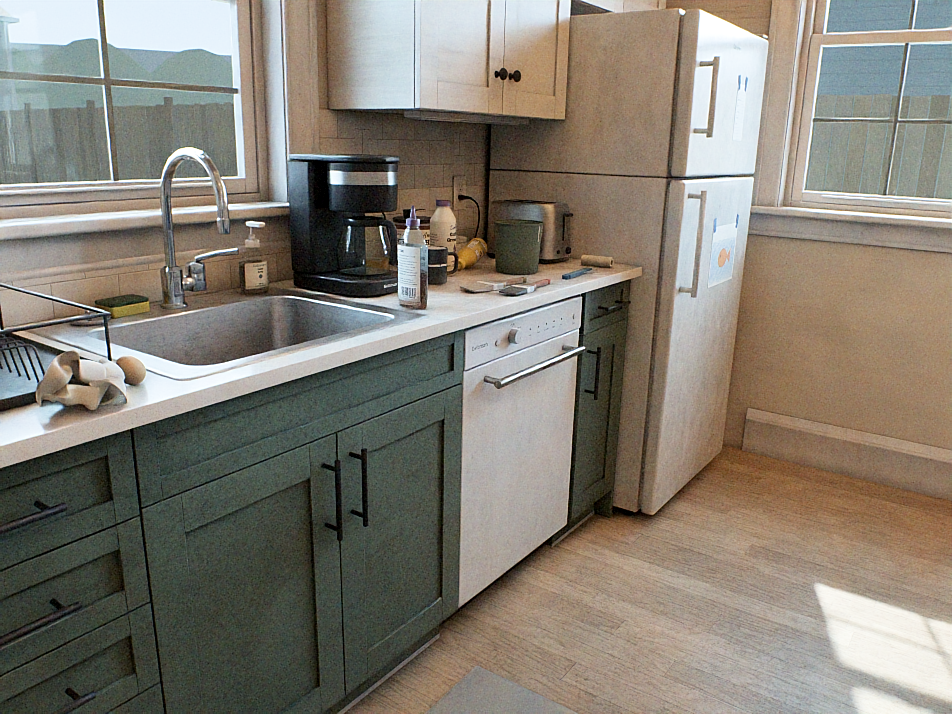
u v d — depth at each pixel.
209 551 1.296
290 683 1.523
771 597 2.277
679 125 2.334
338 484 1.461
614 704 1.823
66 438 1.010
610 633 2.094
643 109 2.388
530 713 1.776
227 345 1.777
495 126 2.712
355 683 1.686
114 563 1.150
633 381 2.612
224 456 1.278
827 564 2.466
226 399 1.217
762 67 2.805
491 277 2.215
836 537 2.642
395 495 1.697
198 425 1.233
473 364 1.851
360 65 2.019
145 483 1.161
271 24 1.956
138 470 1.147
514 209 2.495
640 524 2.709
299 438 1.413
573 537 2.608
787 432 3.259
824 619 2.172
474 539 2.011
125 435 1.119
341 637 1.617
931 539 2.637
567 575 2.376
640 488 2.699
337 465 1.450
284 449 1.387
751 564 2.459
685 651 2.023
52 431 0.992
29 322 1.554
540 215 2.447
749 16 3.004
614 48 2.399
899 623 2.156
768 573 2.408
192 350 1.701
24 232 1.475
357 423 1.547
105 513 1.114
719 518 2.765
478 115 2.279
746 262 3.222
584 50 2.458
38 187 1.605
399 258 1.759
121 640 1.183
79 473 1.078
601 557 2.485
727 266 2.867
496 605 2.211
